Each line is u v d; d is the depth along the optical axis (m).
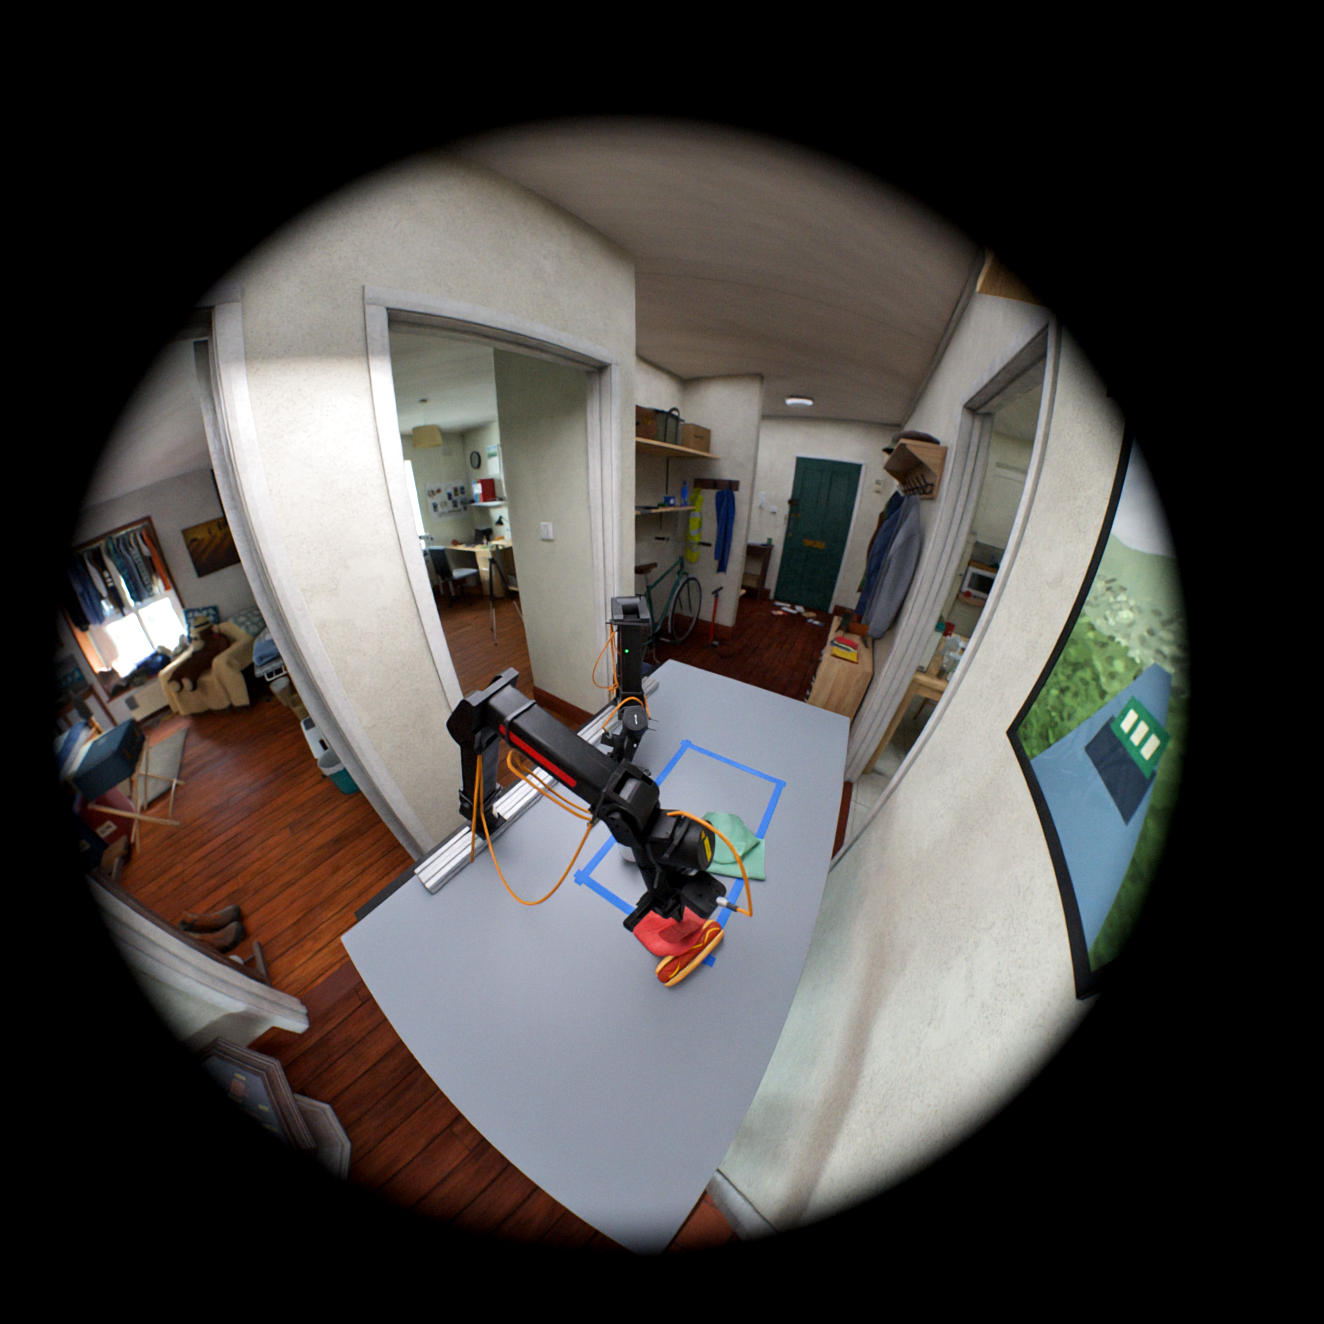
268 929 0.980
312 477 0.512
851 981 0.519
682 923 0.463
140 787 1.385
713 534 3.078
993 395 0.584
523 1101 0.304
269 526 0.471
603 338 0.945
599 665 1.832
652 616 2.712
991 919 0.259
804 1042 0.523
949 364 0.924
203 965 0.464
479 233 0.478
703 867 0.366
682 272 0.948
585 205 0.562
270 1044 0.571
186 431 1.178
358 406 0.521
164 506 1.802
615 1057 0.367
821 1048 0.447
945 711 0.659
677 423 2.094
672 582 3.538
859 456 3.172
